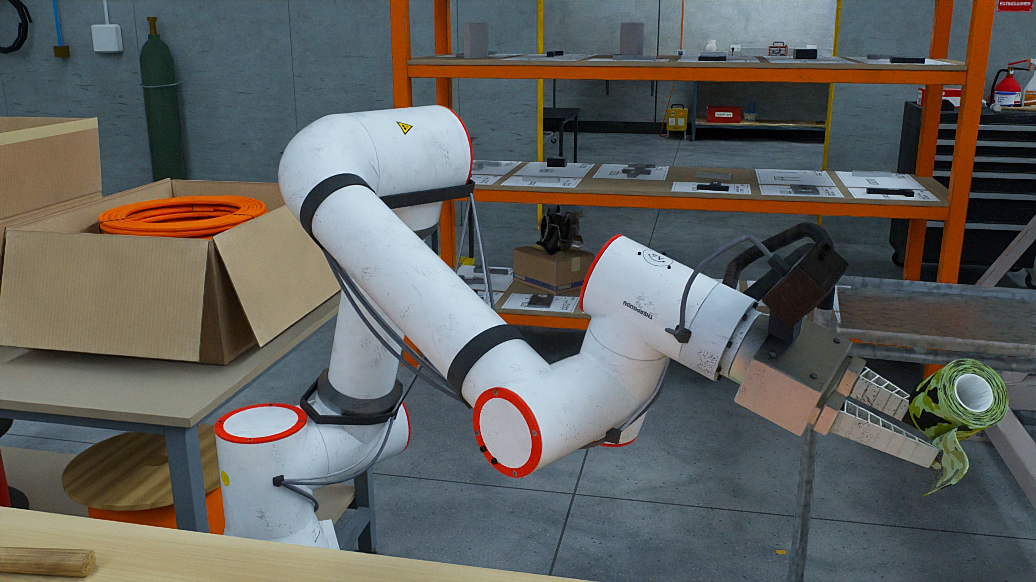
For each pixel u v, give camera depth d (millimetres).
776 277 1517
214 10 6337
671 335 764
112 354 1719
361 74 6248
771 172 3824
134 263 1632
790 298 701
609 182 3600
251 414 1184
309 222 909
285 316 1759
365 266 863
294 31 6260
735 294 765
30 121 2146
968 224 4784
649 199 3432
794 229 1721
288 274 1811
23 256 1678
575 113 7083
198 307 1600
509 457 761
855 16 5500
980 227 4775
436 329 811
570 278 3886
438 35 3986
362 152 962
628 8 11148
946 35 3567
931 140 3688
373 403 1198
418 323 823
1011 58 5386
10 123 2159
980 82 3074
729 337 741
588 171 3860
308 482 1133
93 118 2088
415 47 6117
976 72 3068
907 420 740
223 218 1838
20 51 6744
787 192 3384
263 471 1122
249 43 6353
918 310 1640
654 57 3372
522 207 6279
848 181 3613
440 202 1080
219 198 2042
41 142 1934
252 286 1679
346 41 6204
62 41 6648
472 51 3554
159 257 1622
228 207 2028
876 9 5465
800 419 714
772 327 741
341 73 6276
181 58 6491
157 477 1979
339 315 1160
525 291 3914
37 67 6752
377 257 857
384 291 849
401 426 1267
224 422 1160
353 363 1167
